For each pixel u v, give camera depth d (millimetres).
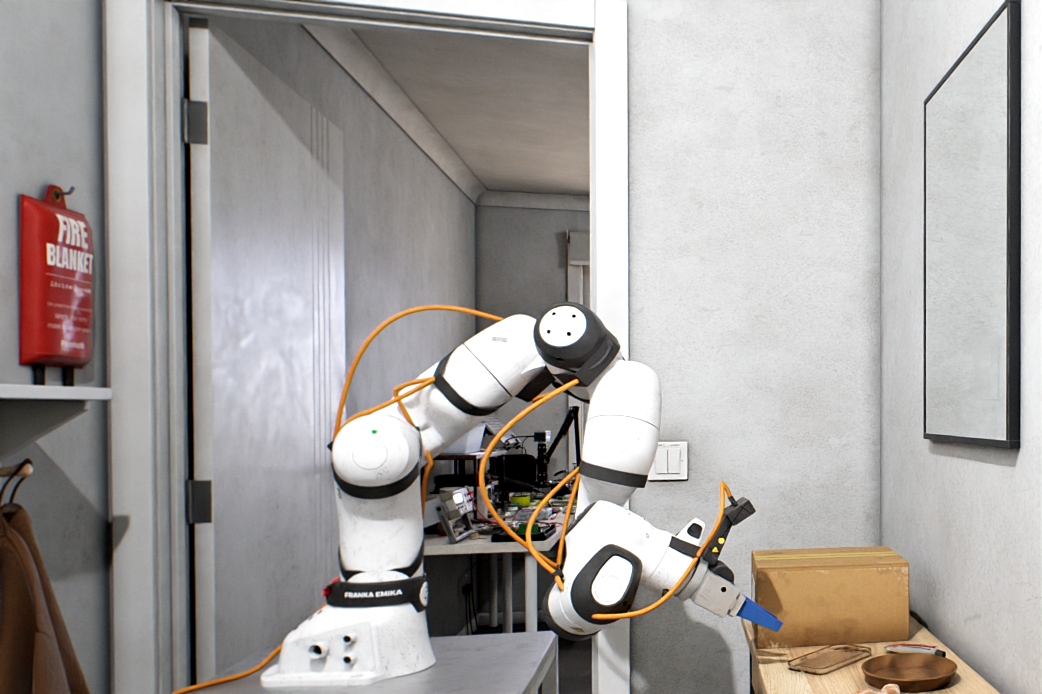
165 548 1843
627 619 2035
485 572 5179
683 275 2072
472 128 3983
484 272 5155
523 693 1285
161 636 1828
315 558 2502
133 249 1790
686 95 2068
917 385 1855
